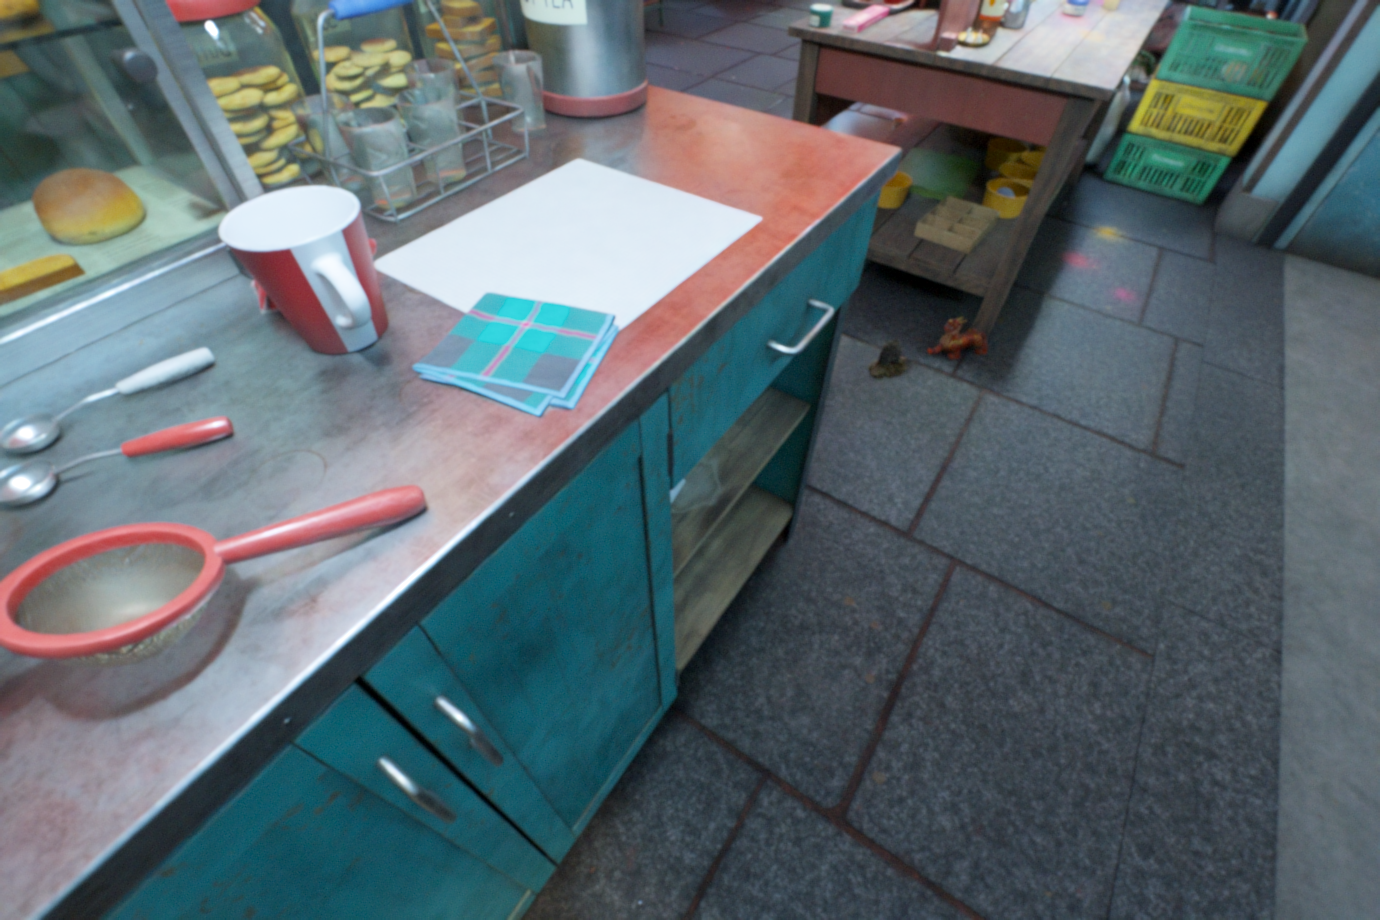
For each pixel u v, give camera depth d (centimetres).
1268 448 161.4
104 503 37.2
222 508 37.2
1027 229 163.0
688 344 50.0
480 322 49.4
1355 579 134.5
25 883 24.2
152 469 39.2
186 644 31.3
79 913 24.9
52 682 29.7
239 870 32.9
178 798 26.8
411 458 40.2
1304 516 146.4
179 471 39.1
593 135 77.4
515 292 53.2
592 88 78.1
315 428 41.9
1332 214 219.3
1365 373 184.4
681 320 50.9
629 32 76.0
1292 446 162.5
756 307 59.7
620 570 60.1
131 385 42.6
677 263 56.8
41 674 30.0
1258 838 100.0
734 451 101.5
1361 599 131.1
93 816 25.9
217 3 54.9
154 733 28.3
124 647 27.1
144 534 31.7
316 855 38.3
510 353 46.9
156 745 27.9
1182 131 247.0
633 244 59.0
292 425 42.0
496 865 65.3
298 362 46.6
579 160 72.0
